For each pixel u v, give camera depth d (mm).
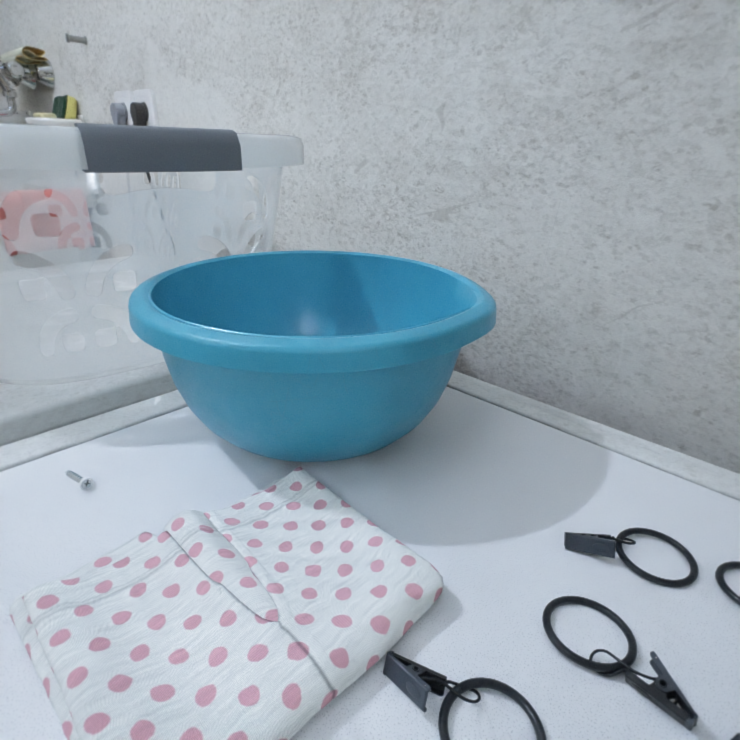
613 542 321
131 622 261
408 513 363
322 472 404
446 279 479
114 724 211
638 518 365
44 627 251
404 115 676
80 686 225
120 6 1083
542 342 629
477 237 651
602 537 332
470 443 448
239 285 527
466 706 241
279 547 310
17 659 258
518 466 419
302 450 372
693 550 338
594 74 512
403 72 660
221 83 923
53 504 363
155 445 434
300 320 566
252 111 886
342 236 818
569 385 620
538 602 296
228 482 390
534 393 656
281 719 219
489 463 421
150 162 435
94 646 244
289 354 305
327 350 306
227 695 227
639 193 513
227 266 513
